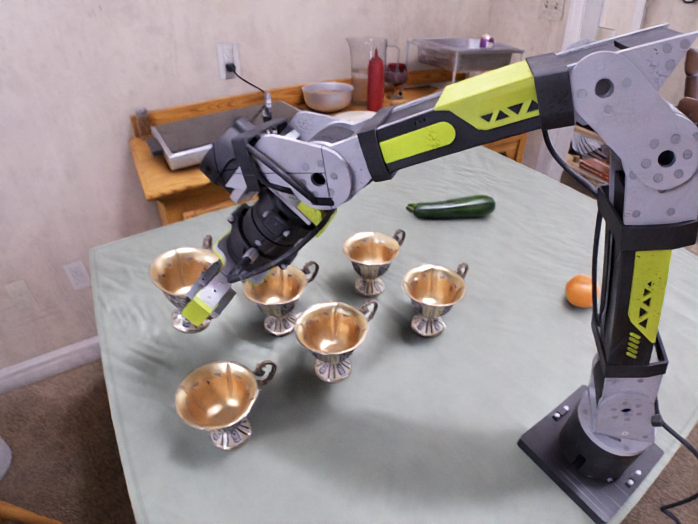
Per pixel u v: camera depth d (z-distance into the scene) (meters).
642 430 0.369
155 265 0.480
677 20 4.181
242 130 0.345
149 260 0.781
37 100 1.010
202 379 0.469
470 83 0.284
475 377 0.565
